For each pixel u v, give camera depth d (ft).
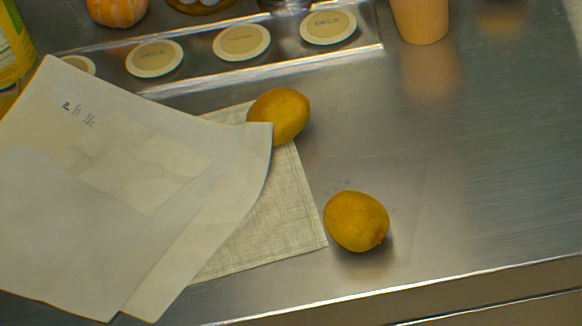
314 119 5.040
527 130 4.918
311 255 4.653
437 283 4.548
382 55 5.214
